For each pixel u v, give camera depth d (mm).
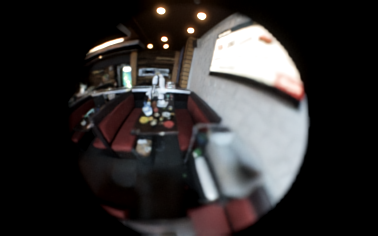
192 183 978
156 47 2596
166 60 3437
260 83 399
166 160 1383
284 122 281
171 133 1062
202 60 1562
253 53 357
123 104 1250
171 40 1878
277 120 342
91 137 1027
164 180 1047
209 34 1021
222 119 1064
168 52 3149
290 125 230
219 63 861
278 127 336
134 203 565
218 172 468
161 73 3888
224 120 1022
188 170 1163
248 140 642
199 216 414
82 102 775
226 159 612
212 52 1112
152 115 1318
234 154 665
